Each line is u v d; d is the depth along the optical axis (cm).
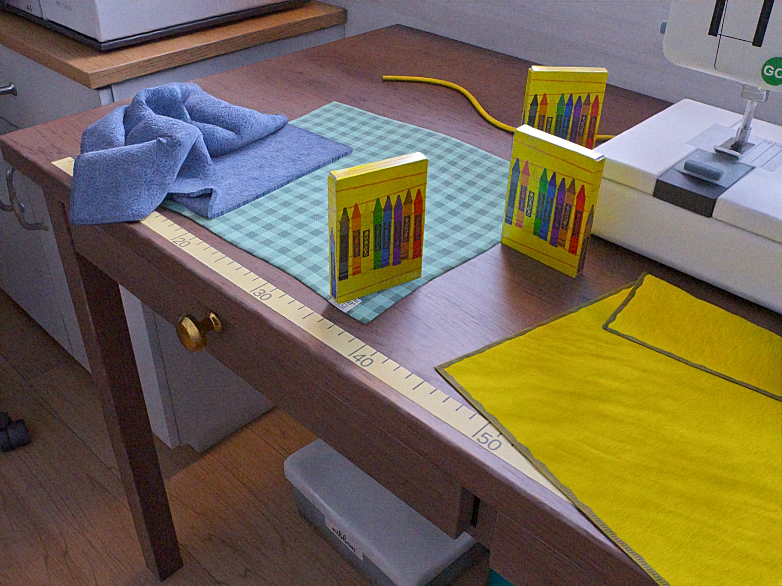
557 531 38.1
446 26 105.0
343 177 46.5
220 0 104.6
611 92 88.4
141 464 101.6
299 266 55.6
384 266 52.2
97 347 88.3
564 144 51.7
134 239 60.3
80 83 92.7
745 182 52.5
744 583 34.3
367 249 50.6
